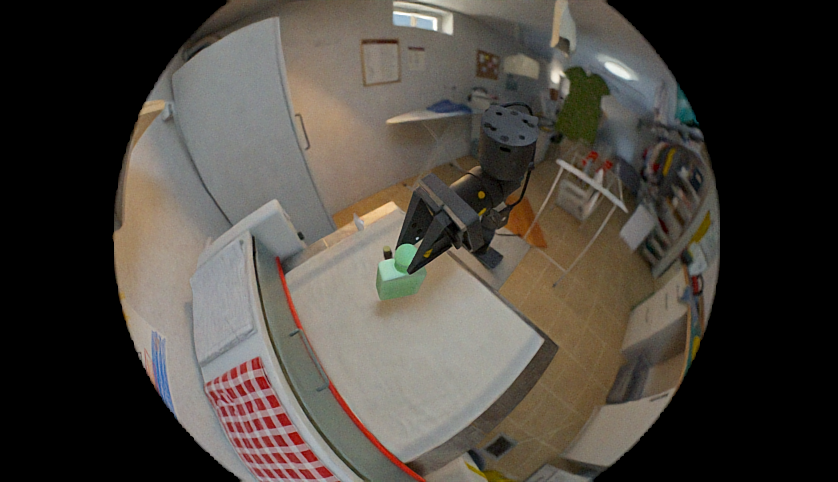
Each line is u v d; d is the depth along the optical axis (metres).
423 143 2.151
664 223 0.989
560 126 1.498
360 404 0.294
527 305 1.229
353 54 0.975
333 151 1.515
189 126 0.261
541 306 1.207
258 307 0.272
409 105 1.676
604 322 0.981
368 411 0.283
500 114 0.156
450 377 0.342
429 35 1.135
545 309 1.185
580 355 0.866
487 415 0.266
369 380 0.337
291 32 0.515
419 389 0.325
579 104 1.129
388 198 2.095
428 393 0.318
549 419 0.591
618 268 1.312
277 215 0.459
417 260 0.235
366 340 0.404
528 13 0.548
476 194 0.211
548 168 2.710
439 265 0.548
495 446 0.549
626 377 0.447
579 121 1.254
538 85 2.819
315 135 1.301
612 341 0.834
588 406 0.530
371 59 1.092
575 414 0.533
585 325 1.020
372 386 0.327
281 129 0.681
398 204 2.019
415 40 1.128
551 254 1.526
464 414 0.275
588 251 1.513
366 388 0.323
